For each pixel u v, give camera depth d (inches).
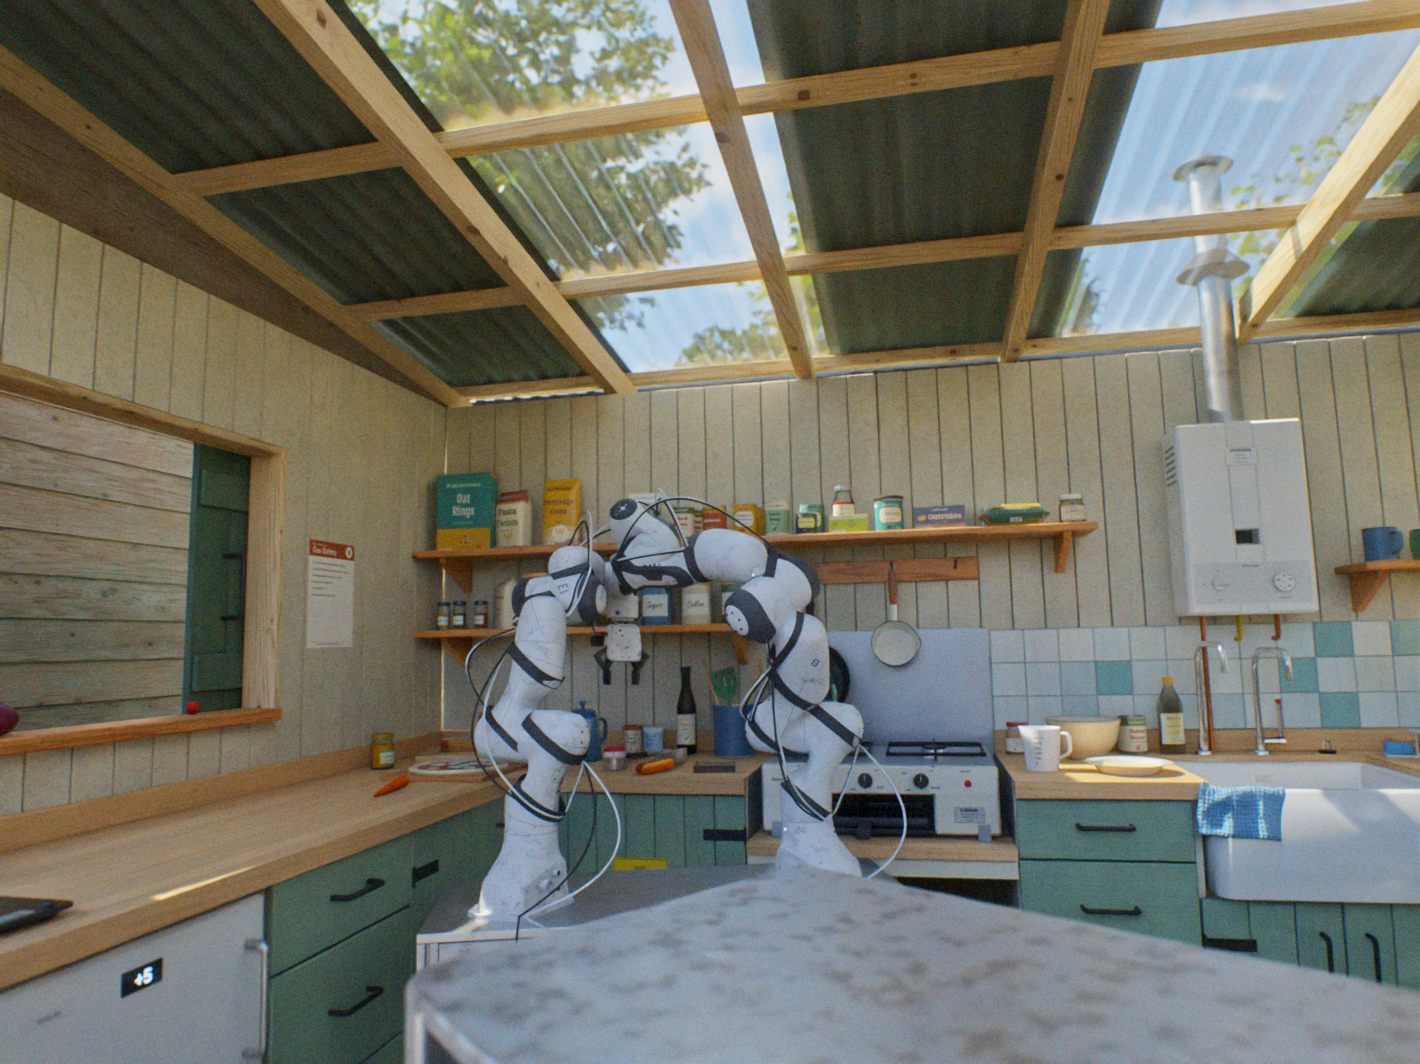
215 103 76.55
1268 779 97.07
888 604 113.65
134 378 77.07
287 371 96.44
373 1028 70.94
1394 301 110.94
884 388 116.72
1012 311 104.52
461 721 124.06
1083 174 86.77
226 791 84.24
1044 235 85.88
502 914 69.36
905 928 34.51
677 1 58.80
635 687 119.39
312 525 99.43
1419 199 87.16
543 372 134.31
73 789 69.42
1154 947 31.64
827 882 41.29
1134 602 107.57
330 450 103.29
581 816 95.59
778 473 118.45
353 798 83.90
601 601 81.46
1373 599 102.16
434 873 81.08
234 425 88.42
